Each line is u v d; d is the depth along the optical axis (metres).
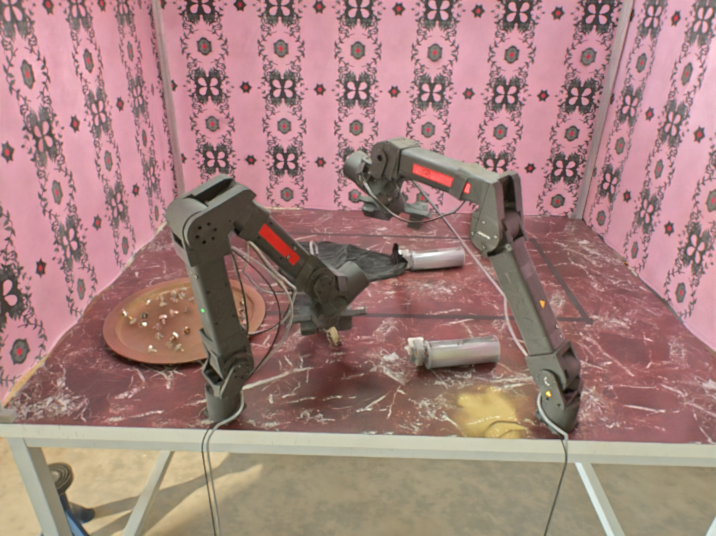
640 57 1.453
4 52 0.905
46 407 0.922
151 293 1.256
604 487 1.822
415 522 1.683
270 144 1.715
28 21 0.979
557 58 1.579
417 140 1.702
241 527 1.652
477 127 1.677
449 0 1.513
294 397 0.961
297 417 0.915
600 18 1.530
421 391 0.984
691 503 1.772
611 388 1.004
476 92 1.628
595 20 1.534
